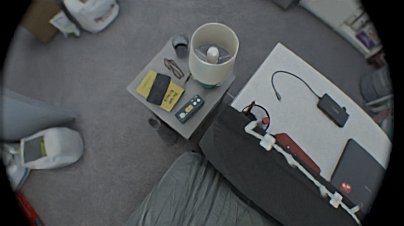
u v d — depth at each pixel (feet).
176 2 5.063
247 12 5.004
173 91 2.703
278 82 1.884
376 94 4.018
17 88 4.521
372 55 4.803
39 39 4.480
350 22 4.517
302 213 0.616
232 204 2.009
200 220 1.969
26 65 4.670
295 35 4.866
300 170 0.600
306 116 1.810
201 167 2.112
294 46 4.790
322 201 0.582
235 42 1.936
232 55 2.225
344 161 1.652
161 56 2.906
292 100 1.844
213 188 2.049
